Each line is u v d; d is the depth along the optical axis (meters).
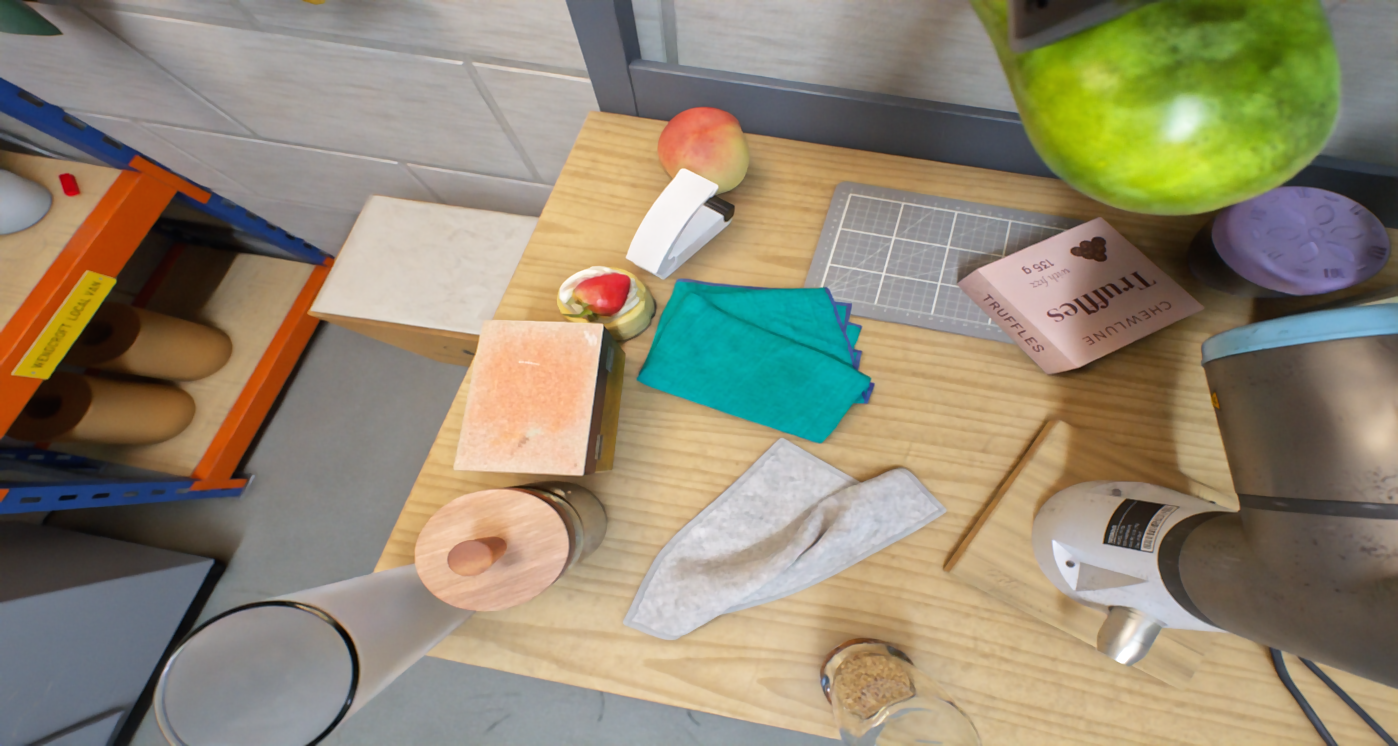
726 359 0.384
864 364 0.402
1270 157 0.130
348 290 0.657
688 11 0.392
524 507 0.271
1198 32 0.120
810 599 0.354
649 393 0.395
